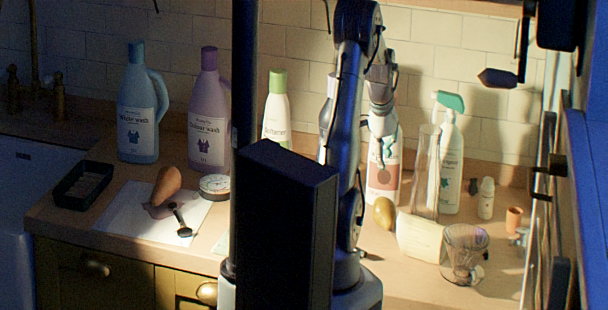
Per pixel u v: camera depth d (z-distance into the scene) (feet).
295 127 8.558
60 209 7.733
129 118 8.391
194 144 8.239
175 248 7.094
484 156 7.782
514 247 6.780
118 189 8.036
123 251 7.290
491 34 7.516
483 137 7.749
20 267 7.750
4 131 9.571
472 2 6.718
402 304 6.318
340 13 5.541
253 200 5.275
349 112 5.489
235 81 5.467
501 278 6.403
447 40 7.711
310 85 8.394
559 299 3.632
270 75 7.729
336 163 5.448
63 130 9.246
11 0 9.660
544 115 5.065
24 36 9.692
